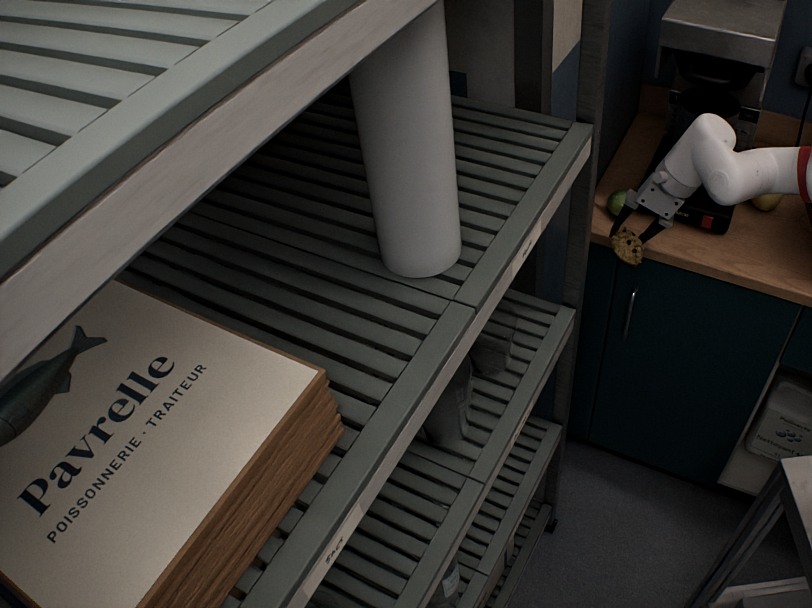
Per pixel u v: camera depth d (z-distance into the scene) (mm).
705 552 1717
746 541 1214
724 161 953
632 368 1576
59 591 398
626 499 1853
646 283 1375
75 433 488
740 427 1525
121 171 247
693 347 1430
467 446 980
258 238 773
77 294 245
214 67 279
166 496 446
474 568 1213
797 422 1599
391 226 661
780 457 1717
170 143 268
